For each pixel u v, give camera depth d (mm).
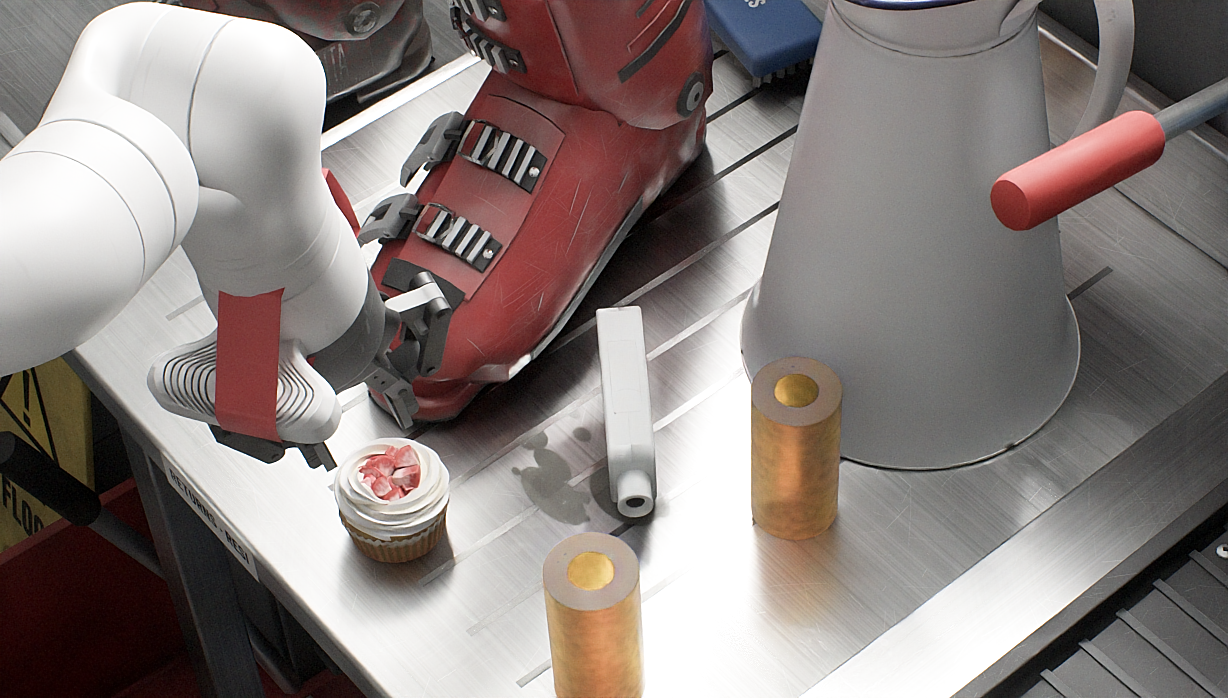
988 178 1276
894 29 1202
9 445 1590
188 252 1037
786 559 1351
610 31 1353
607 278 1500
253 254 1019
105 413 2582
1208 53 1448
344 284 1084
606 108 1409
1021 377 1379
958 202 1280
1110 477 1373
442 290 1381
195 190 902
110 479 2520
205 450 1418
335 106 1798
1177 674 1274
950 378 1355
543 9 1314
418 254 1394
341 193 1104
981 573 1332
